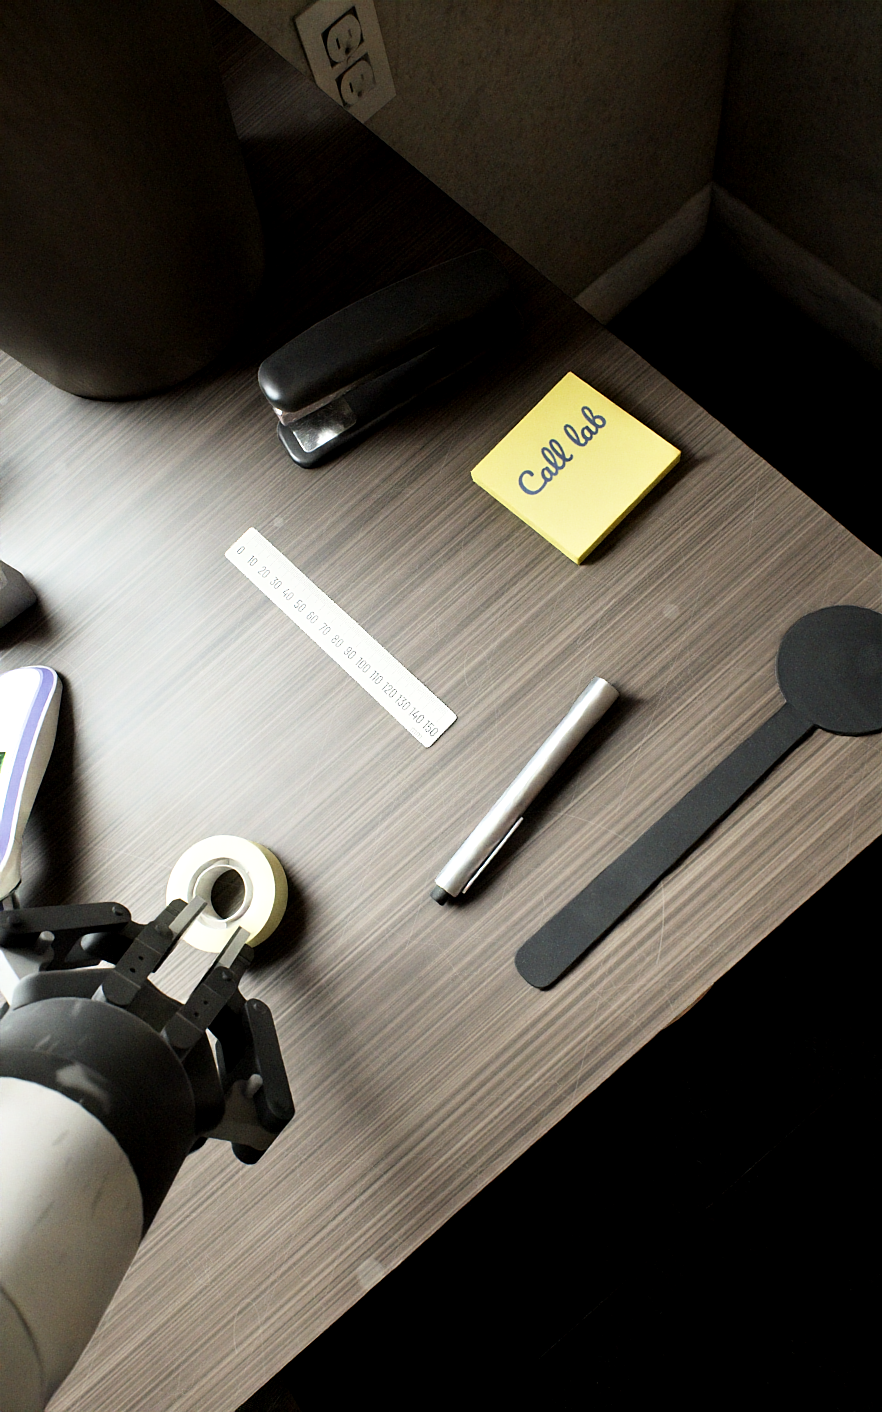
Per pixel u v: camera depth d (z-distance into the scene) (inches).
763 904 15.91
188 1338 15.91
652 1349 39.14
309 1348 37.95
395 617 18.57
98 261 17.05
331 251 21.17
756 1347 38.46
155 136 16.04
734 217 48.86
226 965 14.97
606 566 17.99
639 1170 40.94
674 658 17.28
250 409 20.50
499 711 17.67
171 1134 10.50
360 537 19.18
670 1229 40.13
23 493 21.10
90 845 18.59
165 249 17.77
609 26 35.80
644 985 15.95
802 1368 37.98
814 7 36.76
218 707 18.82
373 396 19.61
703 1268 39.53
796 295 49.15
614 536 18.12
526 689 17.68
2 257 16.22
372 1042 16.57
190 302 19.18
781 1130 40.28
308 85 22.57
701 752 16.75
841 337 48.63
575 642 17.73
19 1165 8.49
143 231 17.12
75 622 19.97
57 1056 9.95
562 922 16.37
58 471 21.07
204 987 13.73
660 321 51.32
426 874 17.15
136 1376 15.92
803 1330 38.30
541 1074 15.90
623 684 17.34
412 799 17.56
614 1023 15.89
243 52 23.25
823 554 17.24
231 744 18.55
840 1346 37.92
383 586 18.79
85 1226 8.61
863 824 15.93
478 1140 15.83
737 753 16.53
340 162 21.77
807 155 42.41
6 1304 7.59
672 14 37.60
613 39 36.46
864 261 44.20
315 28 27.71
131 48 14.72
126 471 20.71
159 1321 16.07
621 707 17.24
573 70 36.28
